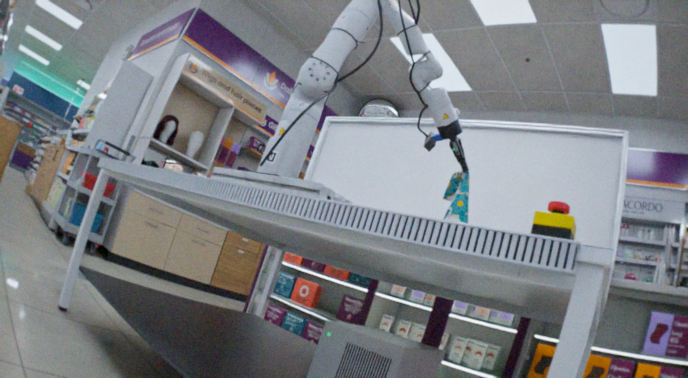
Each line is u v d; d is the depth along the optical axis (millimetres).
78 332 1383
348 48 1078
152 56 4625
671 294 1303
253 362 1319
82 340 1324
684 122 3519
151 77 4198
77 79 10626
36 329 1160
